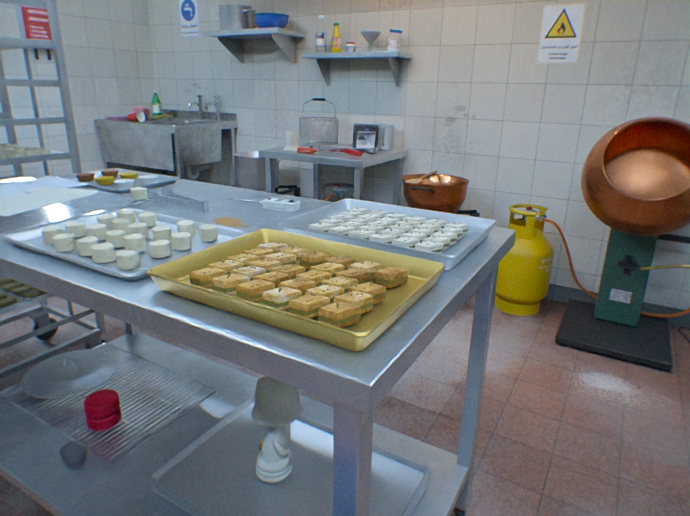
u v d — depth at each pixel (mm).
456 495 1248
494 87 2703
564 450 1661
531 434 1735
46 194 1347
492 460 1610
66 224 1026
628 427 1780
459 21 2704
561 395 1961
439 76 2839
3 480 1491
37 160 1756
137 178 1686
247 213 1261
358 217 1143
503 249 1067
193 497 1178
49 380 1628
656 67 2312
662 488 1508
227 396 1620
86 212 1174
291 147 2909
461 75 2775
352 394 561
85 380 1637
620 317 2452
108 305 771
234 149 3732
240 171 3215
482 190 2888
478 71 2723
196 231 1068
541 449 1664
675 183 2191
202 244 1008
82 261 853
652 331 2392
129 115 3529
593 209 2142
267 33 3015
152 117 3843
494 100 2721
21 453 1354
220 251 904
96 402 1415
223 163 3876
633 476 1553
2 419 1488
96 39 3535
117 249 968
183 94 3899
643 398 1951
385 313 716
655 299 2575
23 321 2478
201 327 669
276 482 1228
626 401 1930
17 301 1842
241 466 1277
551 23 2479
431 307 741
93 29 3504
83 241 914
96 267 833
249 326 673
